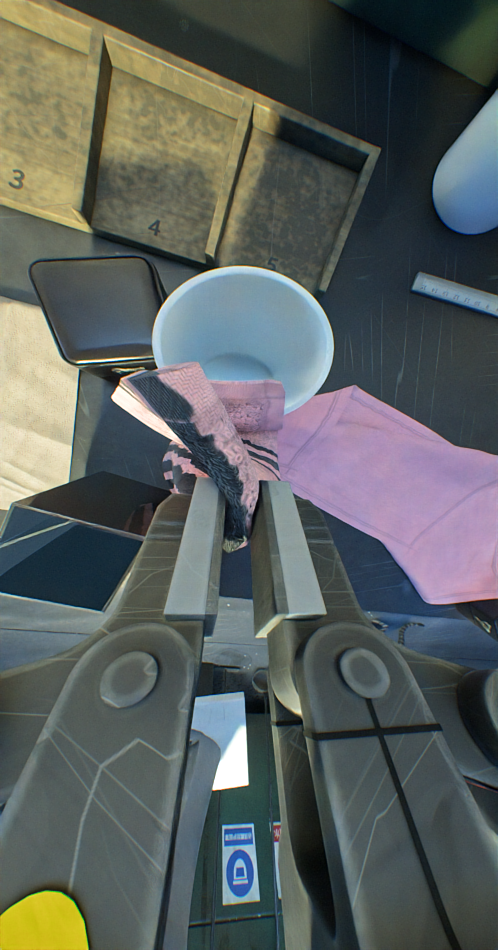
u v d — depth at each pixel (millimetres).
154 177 157
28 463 211
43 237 167
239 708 397
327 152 159
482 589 300
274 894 868
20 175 151
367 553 287
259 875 934
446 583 312
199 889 881
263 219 169
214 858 890
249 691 1557
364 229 183
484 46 149
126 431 215
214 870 867
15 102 141
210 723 402
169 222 165
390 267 193
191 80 139
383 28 150
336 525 270
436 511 273
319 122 148
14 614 1186
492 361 226
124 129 149
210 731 410
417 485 259
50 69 138
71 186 155
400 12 143
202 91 142
